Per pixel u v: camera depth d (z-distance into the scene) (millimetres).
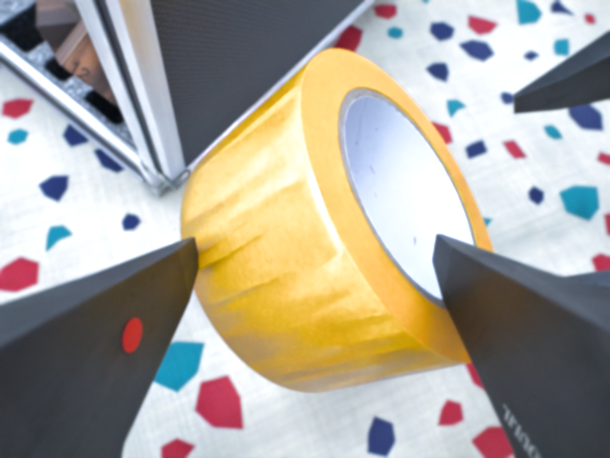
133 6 124
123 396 94
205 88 197
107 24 138
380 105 158
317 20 253
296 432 252
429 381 267
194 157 243
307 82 119
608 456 64
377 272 106
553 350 74
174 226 293
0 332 66
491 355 96
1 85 325
